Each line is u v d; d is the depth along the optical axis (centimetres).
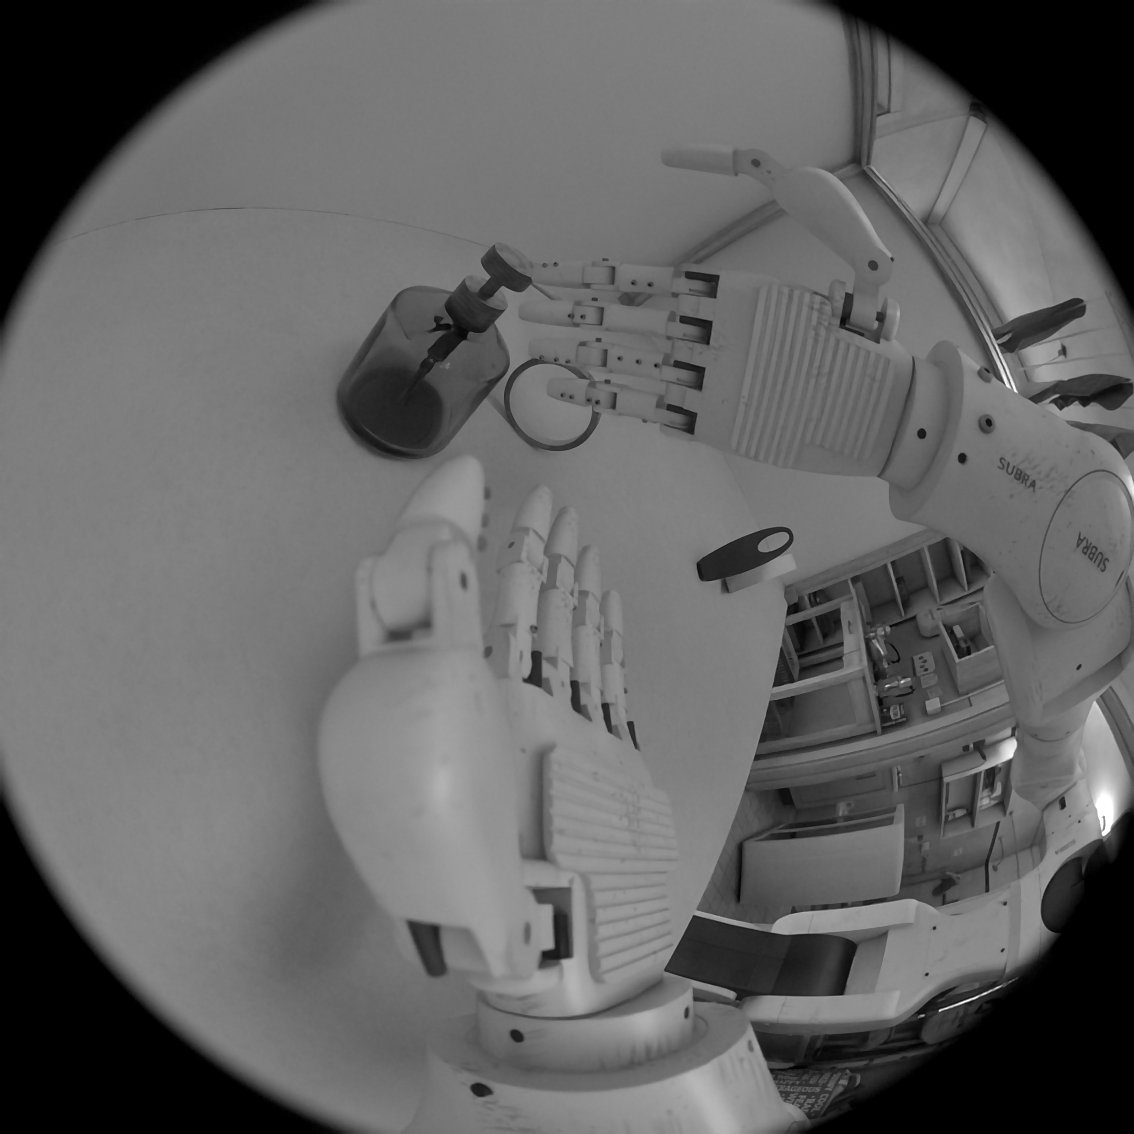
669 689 39.1
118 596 10.2
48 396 6.0
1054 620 6.4
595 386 18.1
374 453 24.5
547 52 15.5
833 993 20.4
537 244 52.6
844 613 198.9
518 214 43.5
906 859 198.5
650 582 43.6
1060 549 5.7
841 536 80.4
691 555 54.3
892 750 131.2
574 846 6.7
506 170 33.7
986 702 102.7
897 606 221.5
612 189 44.3
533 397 40.5
